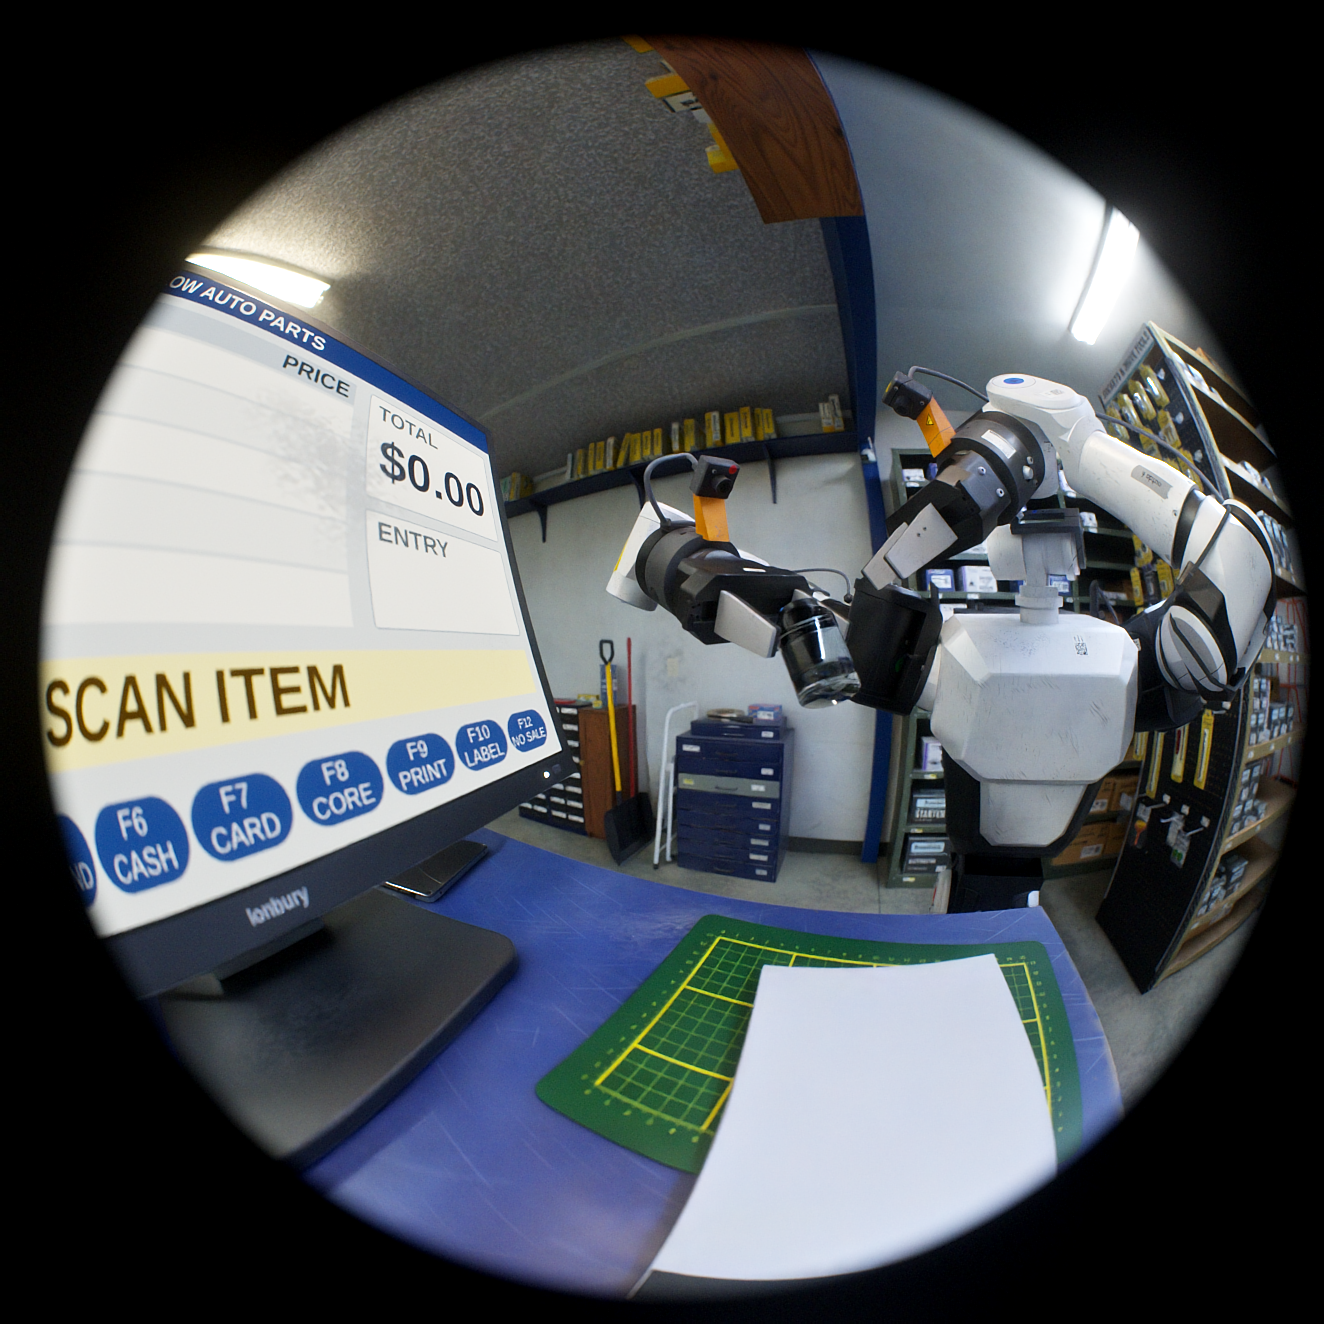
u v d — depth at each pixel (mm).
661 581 352
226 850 60
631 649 2593
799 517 2119
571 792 2475
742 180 560
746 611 259
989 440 209
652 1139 72
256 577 98
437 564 223
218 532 76
